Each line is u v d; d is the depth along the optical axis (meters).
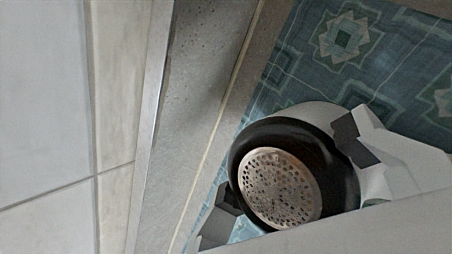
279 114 0.106
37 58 0.097
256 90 0.170
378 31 0.113
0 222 0.135
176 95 0.146
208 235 0.124
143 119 0.153
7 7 0.083
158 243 0.307
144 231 0.246
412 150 0.058
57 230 0.174
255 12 0.151
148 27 0.124
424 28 0.102
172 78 0.134
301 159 0.089
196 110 0.173
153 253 0.318
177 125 0.167
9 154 0.114
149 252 0.303
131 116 0.155
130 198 0.220
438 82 0.104
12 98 0.100
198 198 0.266
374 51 0.116
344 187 0.083
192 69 0.141
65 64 0.106
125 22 0.113
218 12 0.128
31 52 0.095
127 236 0.256
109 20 0.108
